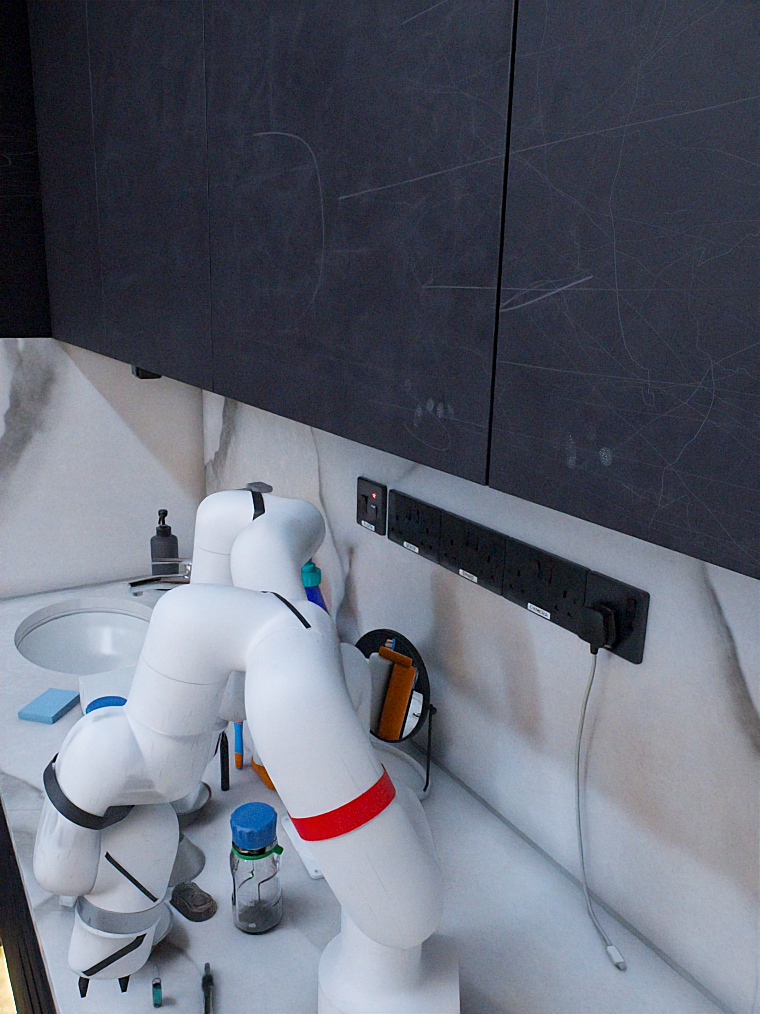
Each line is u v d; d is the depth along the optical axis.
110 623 1.951
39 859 0.693
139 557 2.061
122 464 1.984
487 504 1.115
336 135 0.675
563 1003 0.867
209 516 1.007
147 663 0.679
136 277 1.214
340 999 0.776
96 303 1.443
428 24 0.555
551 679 1.043
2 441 1.832
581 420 0.474
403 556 1.316
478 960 0.919
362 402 0.687
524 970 0.907
